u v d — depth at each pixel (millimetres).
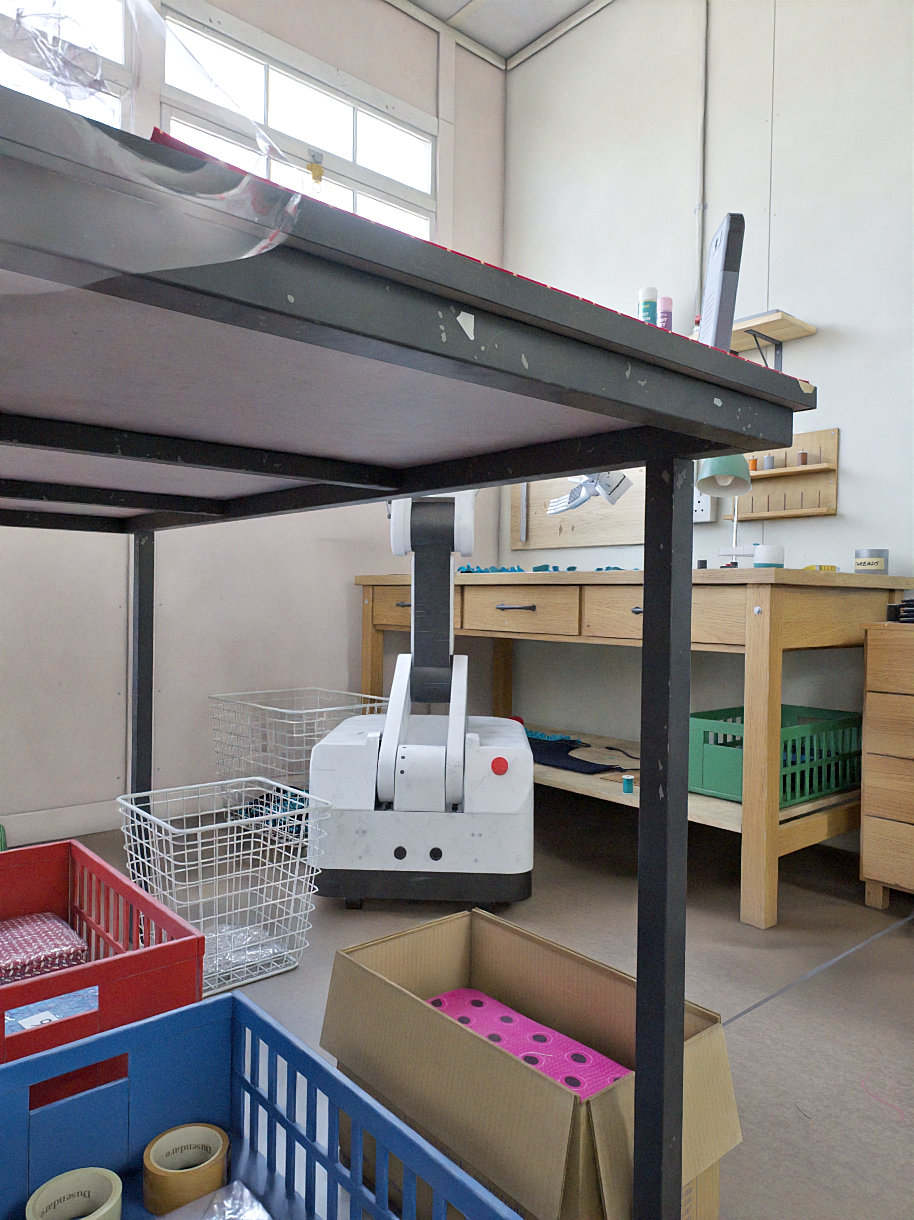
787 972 1644
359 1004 1035
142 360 577
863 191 2441
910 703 1919
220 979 1575
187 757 2712
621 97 3108
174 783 2685
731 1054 1343
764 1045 1372
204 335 519
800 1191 1035
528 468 871
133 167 325
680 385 583
